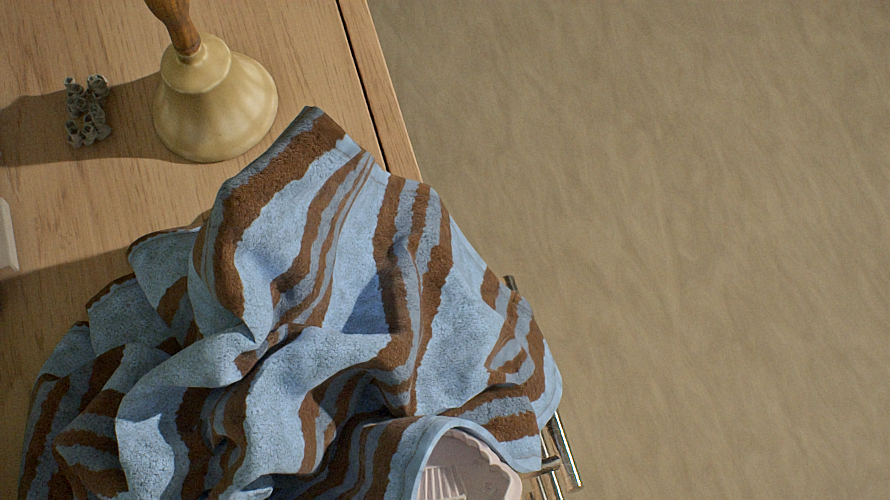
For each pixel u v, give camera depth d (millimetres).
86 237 840
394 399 727
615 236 1688
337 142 671
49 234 843
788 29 1794
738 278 1649
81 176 859
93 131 856
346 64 877
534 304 1659
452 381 757
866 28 1783
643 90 1775
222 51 824
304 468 715
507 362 816
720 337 1619
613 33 1817
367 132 854
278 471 693
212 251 667
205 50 816
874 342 1599
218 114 836
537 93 1788
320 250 729
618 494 1549
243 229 662
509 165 1746
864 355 1594
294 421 710
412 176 841
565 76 1795
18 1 922
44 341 812
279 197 668
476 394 754
